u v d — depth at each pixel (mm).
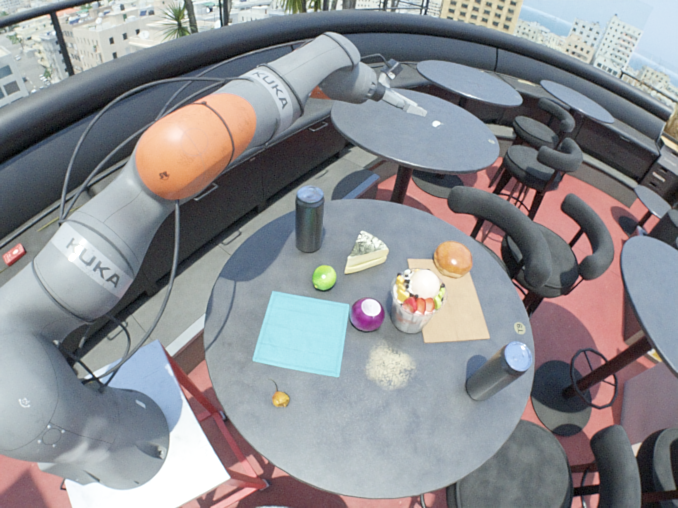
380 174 2543
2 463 980
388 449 547
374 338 702
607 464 580
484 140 1378
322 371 642
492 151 1317
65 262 323
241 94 468
